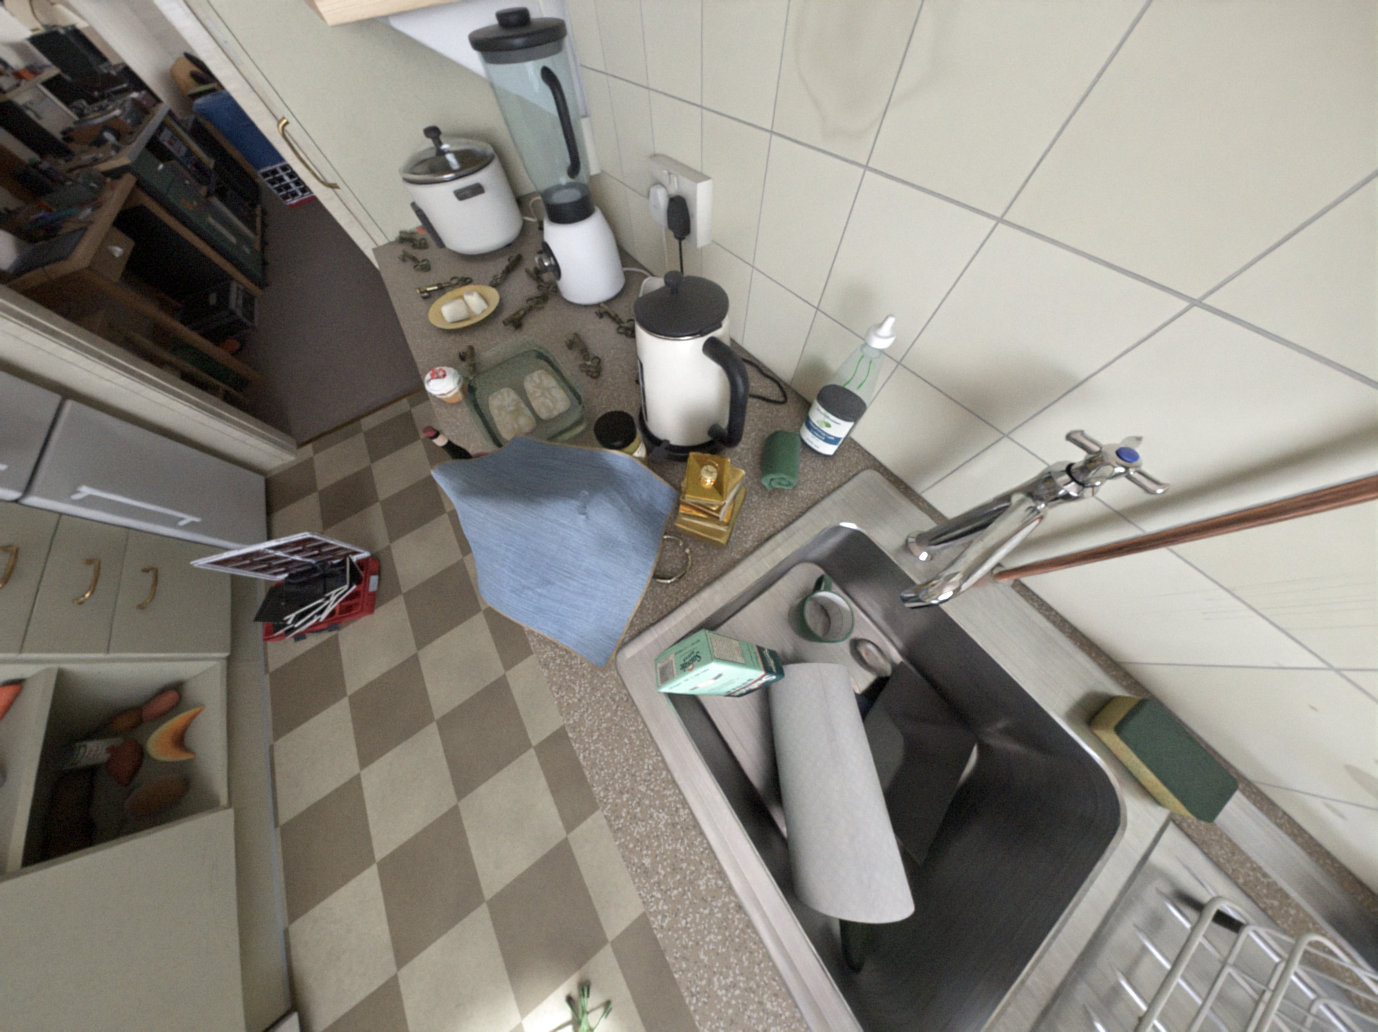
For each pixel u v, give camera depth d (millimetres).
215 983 725
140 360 1257
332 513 1562
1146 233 201
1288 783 281
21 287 1304
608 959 858
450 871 955
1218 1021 240
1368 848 253
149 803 847
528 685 1180
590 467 432
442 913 913
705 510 358
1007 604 394
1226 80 155
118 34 3669
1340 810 258
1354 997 237
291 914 920
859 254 359
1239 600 251
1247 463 214
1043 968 259
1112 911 273
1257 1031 196
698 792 327
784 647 539
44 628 799
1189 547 261
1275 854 279
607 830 985
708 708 505
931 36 229
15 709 741
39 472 925
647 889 298
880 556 447
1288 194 157
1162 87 170
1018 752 406
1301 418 188
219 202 2655
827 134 319
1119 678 354
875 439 485
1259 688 267
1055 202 225
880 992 303
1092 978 258
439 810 1024
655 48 425
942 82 237
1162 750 297
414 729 1131
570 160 487
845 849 304
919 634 462
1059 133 207
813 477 493
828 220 366
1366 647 208
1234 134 160
